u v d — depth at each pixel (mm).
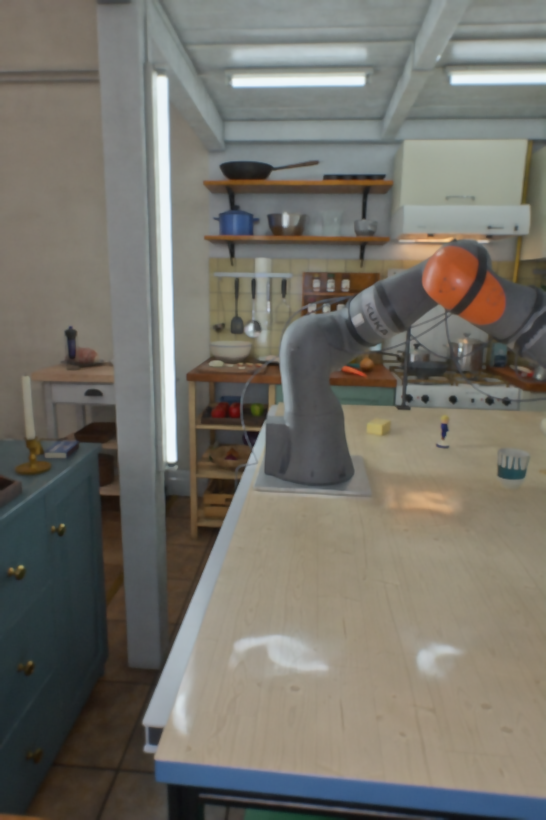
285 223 2806
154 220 1572
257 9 1726
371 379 2549
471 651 780
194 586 2396
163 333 1682
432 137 2815
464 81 2147
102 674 1834
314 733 632
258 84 2213
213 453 2932
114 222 1548
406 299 1222
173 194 3051
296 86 2377
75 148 3041
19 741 1259
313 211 3009
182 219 3077
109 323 3245
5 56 2965
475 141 2575
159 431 1714
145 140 1517
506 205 2515
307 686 706
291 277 3090
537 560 1046
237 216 2829
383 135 2764
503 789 565
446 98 2504
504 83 2305
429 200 2649
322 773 580
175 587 2386
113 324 1614
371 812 596
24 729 1281
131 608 1823
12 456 1538
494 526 1194
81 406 3242
